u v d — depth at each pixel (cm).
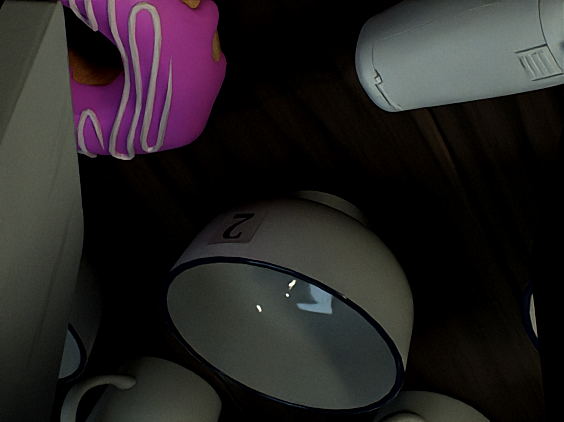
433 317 49.9
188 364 60.7
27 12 7.0
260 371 48.7
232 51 41.9
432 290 48.5
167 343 59.8
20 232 6.4
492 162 41.5
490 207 43.4
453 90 32.5
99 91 42.3
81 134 42.6
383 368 46.4
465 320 49.3
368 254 42.6
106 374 58.8
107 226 53.5
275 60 41.5
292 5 39.2
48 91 7.0
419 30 32.3
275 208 43.1
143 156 48.5
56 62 7.2
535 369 50.2
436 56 32.0
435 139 41.7
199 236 44.2
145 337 60.1
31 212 6.7
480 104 39.6
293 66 41.4
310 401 47.9
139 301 57.6
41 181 6.9
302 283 49.2
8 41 6.7
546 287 7.7
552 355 7.4
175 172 48.5
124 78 41.2
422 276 48.0
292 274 40.9
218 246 42.4
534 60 30.5
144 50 38.0
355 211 46.0
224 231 42.9
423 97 33.2
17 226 6.3
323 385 48.1
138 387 59.8
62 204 7.6
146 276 55.6
